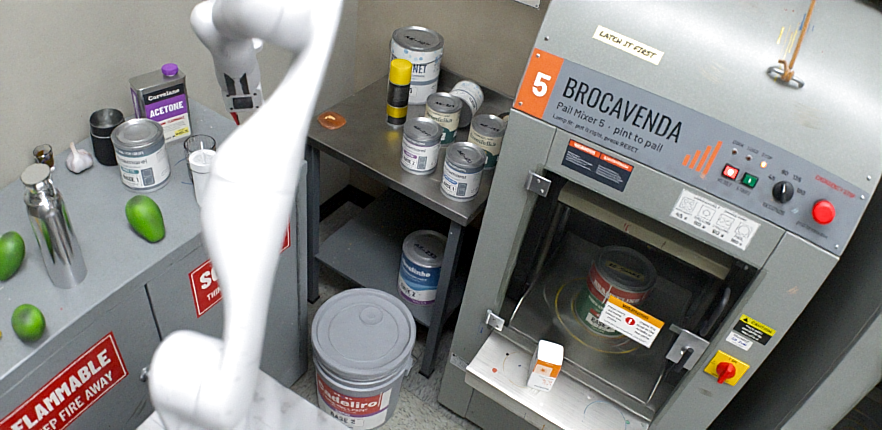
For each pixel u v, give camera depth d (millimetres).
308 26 594
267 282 624
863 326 1027
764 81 979
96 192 1224
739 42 995
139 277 1085
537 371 1413
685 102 1040
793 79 938
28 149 1218
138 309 1121
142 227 1112
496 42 1861
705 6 1022
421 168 1609
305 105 608
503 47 1857
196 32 848
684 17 1030
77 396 1048
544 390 1452
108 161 1278
